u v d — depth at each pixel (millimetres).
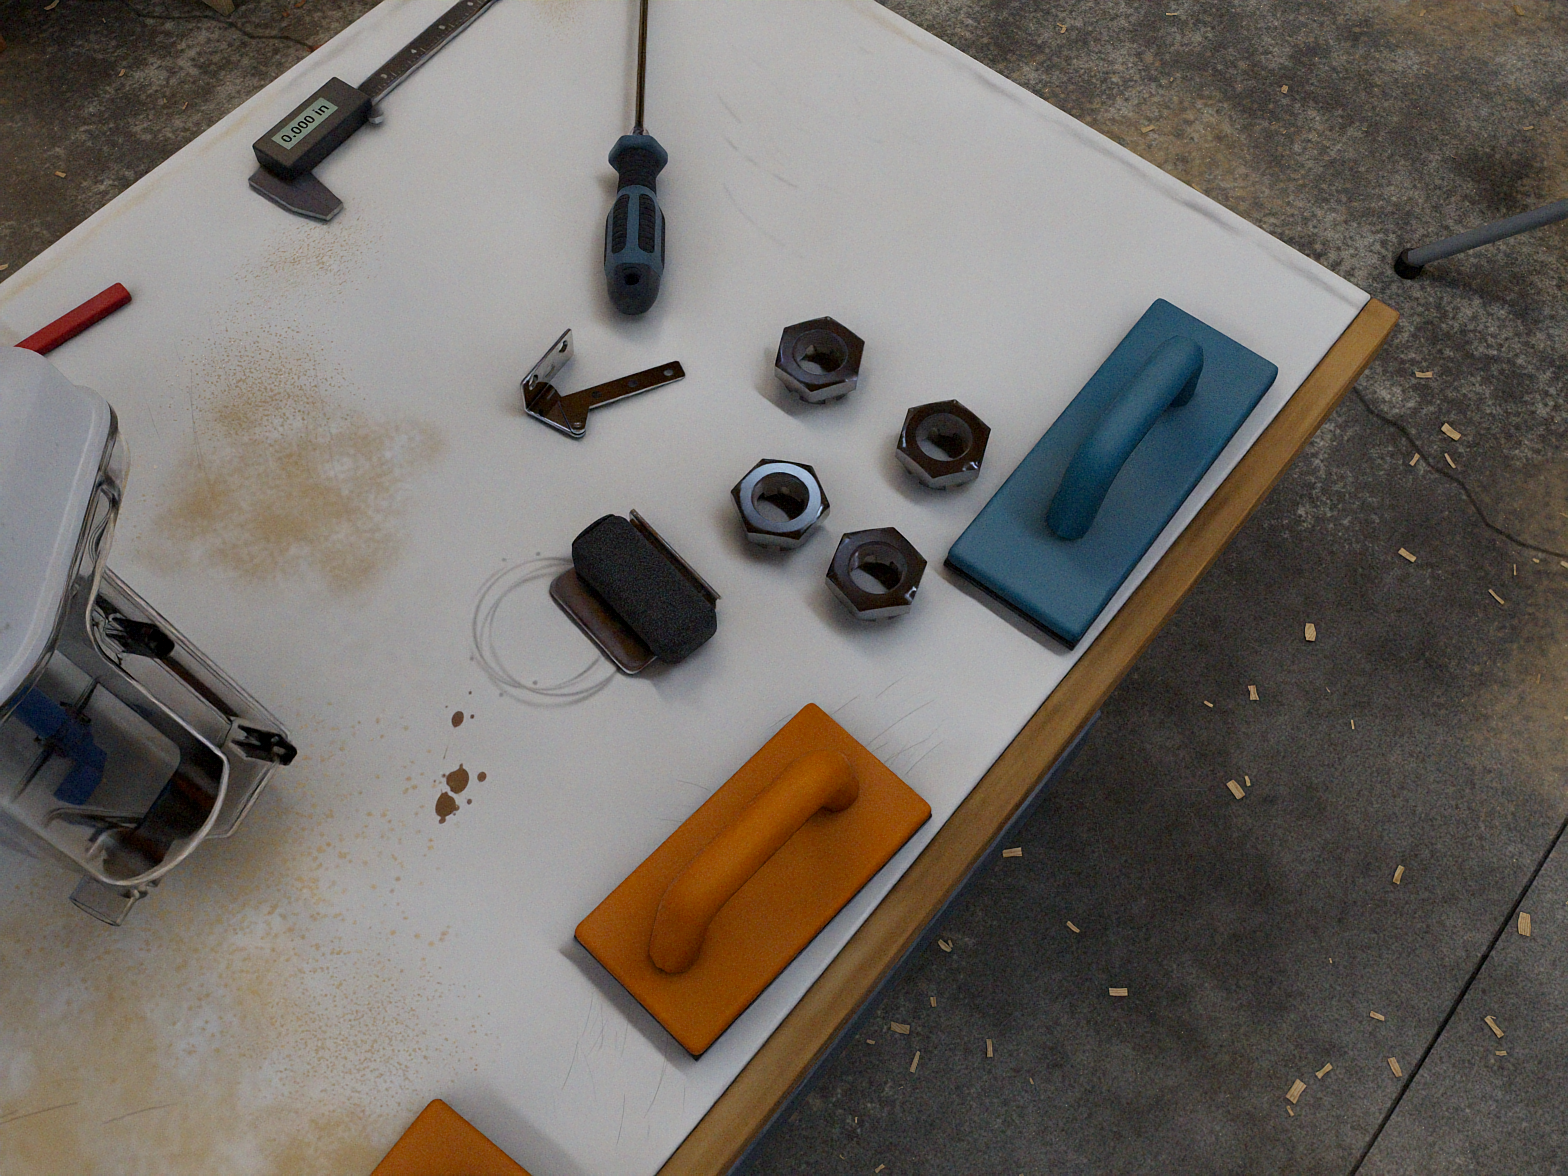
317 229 835
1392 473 1688
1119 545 734
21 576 515
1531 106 1956
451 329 806
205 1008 639
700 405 786
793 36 911
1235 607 1606
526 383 764
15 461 536
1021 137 877
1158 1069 1384
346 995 643
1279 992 1418
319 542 744
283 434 773
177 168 854
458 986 646
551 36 907
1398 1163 1348
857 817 668
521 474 765
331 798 684
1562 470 1694
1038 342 809
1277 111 1940
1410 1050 1395
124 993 641
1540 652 1588
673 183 855
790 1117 1262
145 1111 619
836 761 629
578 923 660
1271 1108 1369
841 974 651
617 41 906
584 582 732
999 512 741
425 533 748
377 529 748
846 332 785
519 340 803
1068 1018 1404
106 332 801
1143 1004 1411
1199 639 1588
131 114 1903
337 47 900
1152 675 1568
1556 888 1469
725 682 714
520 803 684
